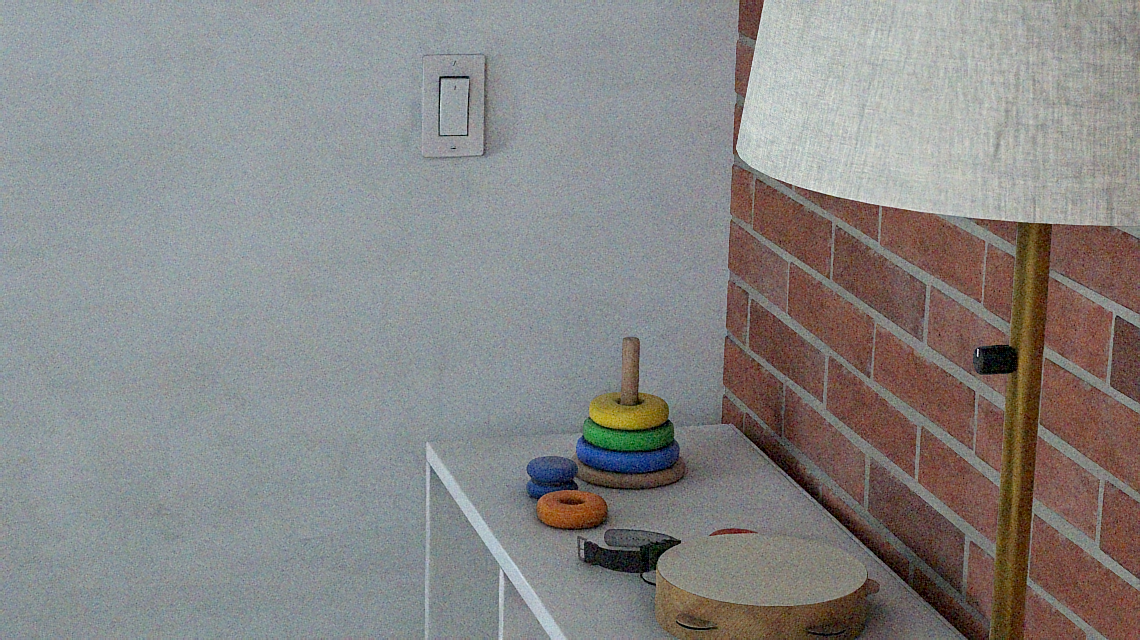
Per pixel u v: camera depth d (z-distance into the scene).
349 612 3.094
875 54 1.519
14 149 2.858
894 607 2.498
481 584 3.011
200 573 3.035
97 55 2.855
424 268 3.012
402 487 3.072
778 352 2.948
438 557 2.989
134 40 2.861
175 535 3.015
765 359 2.991
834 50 1.542
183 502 3.008
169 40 2.871
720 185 3.079
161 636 3.042
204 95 2.896
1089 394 2.199
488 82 2.976
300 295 2.982
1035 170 1.482
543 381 3.084
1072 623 2.257
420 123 2.967
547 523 2.693
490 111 2.985
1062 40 1.473
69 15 2.837
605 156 3.034
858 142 1.529
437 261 3.013
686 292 3.102
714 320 3.120
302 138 2.937
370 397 3.034
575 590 2.522
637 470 2.818
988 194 1.490
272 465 3.024
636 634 2.417
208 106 2.900
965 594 2.477
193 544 3.024
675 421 3.140
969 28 1.486
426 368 3.043
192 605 3.042
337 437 3.036
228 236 2.943
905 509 2.607
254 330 2.978
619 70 3.012
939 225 2.494
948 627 2.454
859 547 2.657
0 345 2.908
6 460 2.942
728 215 3.091
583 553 2.622
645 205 3.062
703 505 2.772
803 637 2.372
